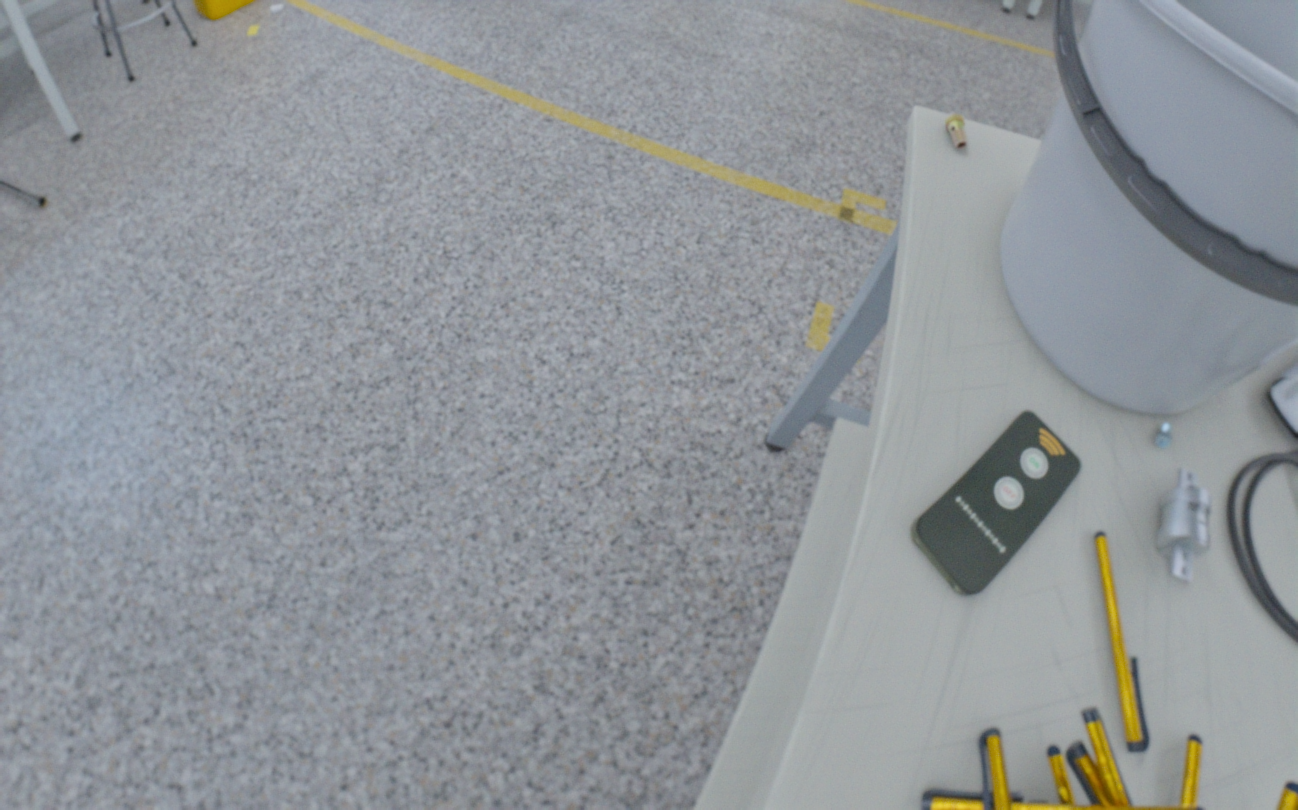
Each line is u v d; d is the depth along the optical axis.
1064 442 0.206
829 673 0.136
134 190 1.200
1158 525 0.151
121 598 0.424
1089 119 0.230
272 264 1.088
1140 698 0.083
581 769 0.354
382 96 1.661
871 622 0.154
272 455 0.720
